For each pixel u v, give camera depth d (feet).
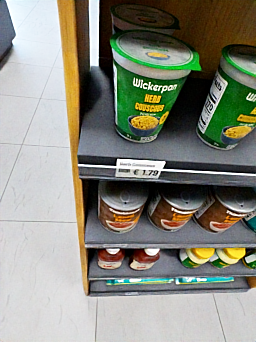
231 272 2.381
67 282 3.165
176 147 0.889
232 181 0.944
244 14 1.073
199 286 2.972
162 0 1.008
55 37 8.550
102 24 1.076
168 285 2.923
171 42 0.702
